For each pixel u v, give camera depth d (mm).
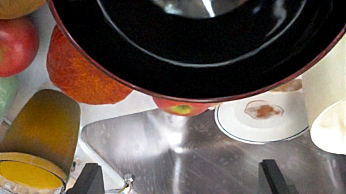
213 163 767
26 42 316
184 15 290
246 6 278
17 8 266
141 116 702
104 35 257
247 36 275
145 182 677
